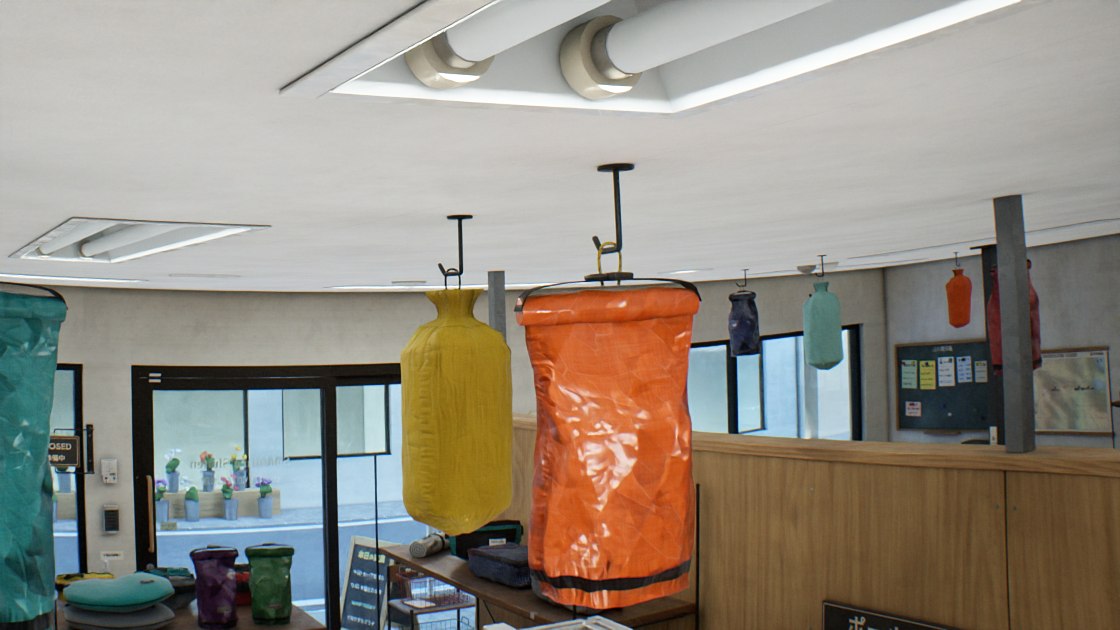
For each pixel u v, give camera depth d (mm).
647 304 964
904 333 7275
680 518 873
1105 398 5609
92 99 650
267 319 5729
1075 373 5844
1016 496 1525
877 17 539
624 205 1366
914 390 7068
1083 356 5813
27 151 858
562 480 880
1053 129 921
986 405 6442
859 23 551
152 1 451
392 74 631
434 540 2909
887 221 2071
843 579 1838
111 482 5126
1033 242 5314
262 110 687
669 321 971
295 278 3730
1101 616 1349
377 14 476
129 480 5200
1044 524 1464
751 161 998
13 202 1263
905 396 7136
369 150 855
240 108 680
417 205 1282
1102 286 5778
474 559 2605
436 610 5232
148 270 3158
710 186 1194
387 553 2949
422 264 2790
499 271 3360
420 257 2444
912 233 2695
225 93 635
